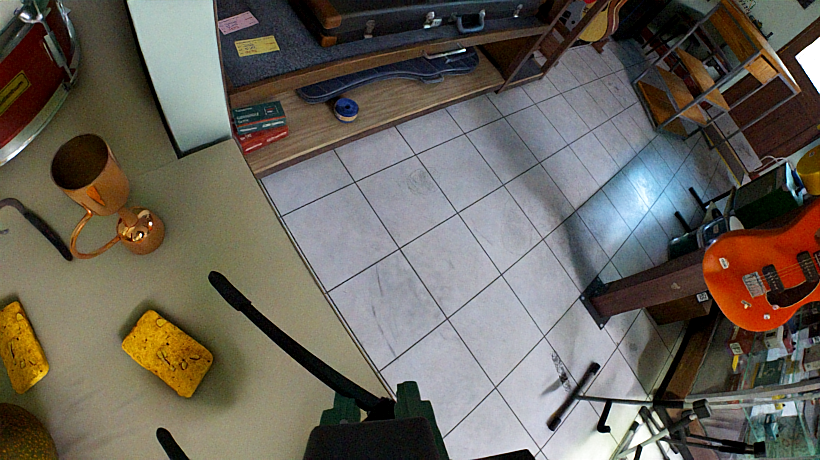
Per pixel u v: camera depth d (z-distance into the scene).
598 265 1.570
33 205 0.235
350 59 0.879
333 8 0.810
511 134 1.714
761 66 1.684
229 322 0.275
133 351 0.227
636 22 2.679
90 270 0.242
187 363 0.242
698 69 2.174
